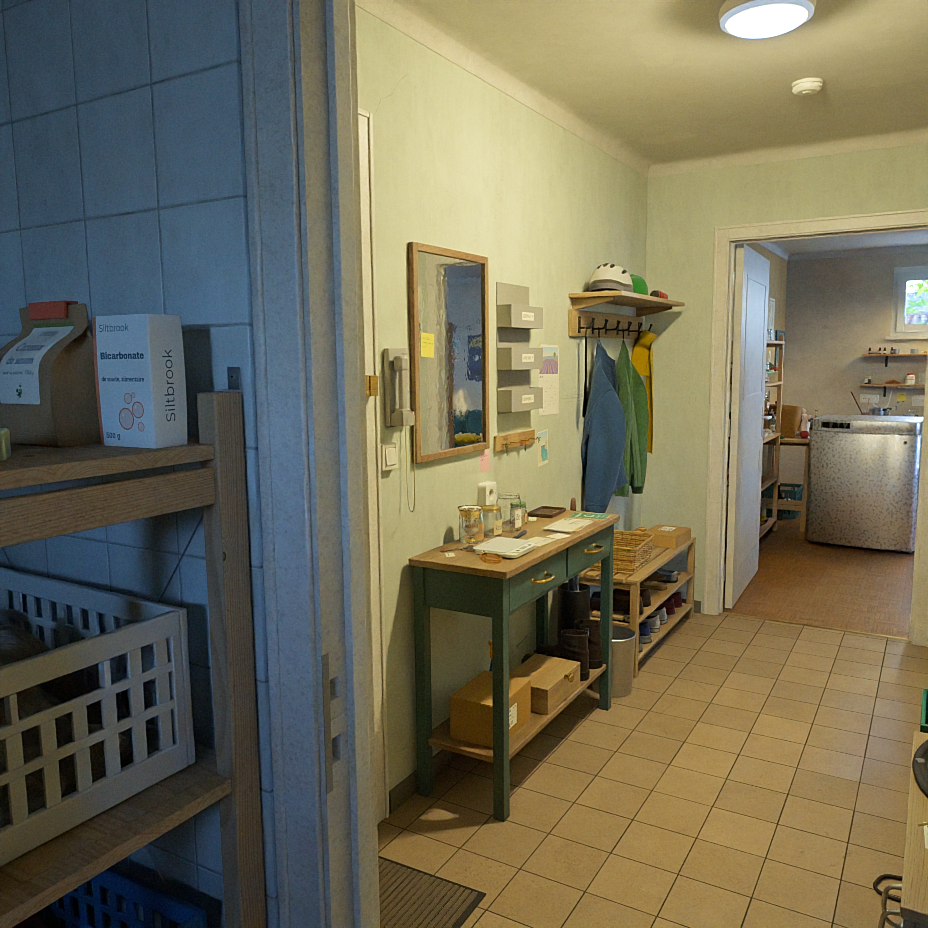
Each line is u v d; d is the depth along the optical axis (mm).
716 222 4310
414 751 2730
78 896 1213
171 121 995
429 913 2131
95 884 1187
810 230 4074
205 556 1058
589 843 2436
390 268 2455
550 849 2409
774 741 3065
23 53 1126
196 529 1060
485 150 2910
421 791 2706
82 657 893
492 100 2933
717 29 2606
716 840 2444
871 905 2148
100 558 1173
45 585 1153
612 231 4050
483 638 3112
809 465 6157
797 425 6765
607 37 2661
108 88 1046
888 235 7213
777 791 2714
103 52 1043
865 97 3316
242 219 955
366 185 2314
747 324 4601
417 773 2705
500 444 3107
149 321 894
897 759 2918
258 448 973
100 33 1041
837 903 2158
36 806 887
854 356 8275
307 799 1011
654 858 2360
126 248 1065
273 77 902
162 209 1022
